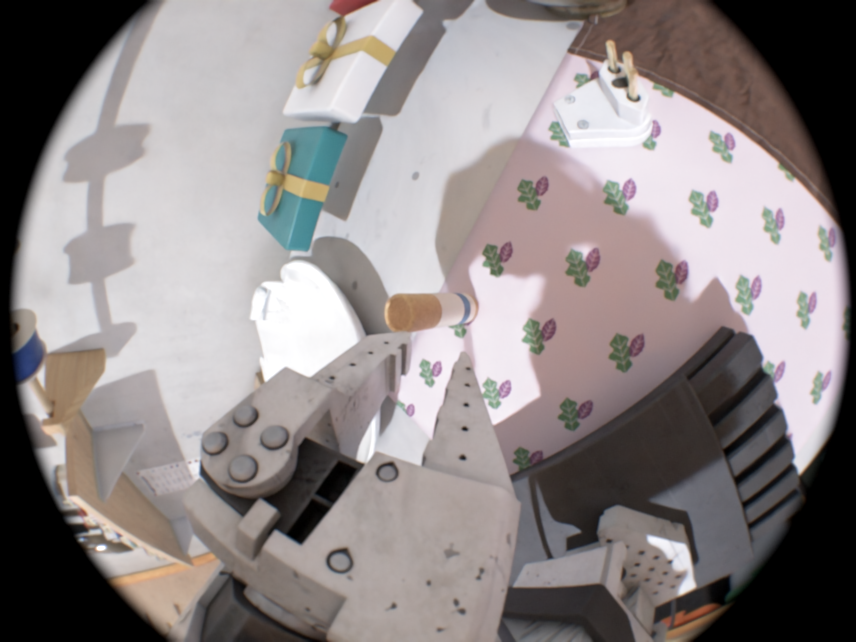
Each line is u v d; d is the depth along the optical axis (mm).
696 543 53
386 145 225
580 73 117
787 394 51
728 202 77
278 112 226
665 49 70
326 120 179
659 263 111
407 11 112
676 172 96
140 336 229
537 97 140
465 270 186
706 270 93
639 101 78
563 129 129
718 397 66
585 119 109
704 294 95
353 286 259
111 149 96
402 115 212
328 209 283
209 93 151
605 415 133
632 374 123
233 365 398
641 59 85
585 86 104
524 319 163
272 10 122
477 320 183
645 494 80
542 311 156
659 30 65
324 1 146
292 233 190
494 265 173
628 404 124
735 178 70
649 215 111
